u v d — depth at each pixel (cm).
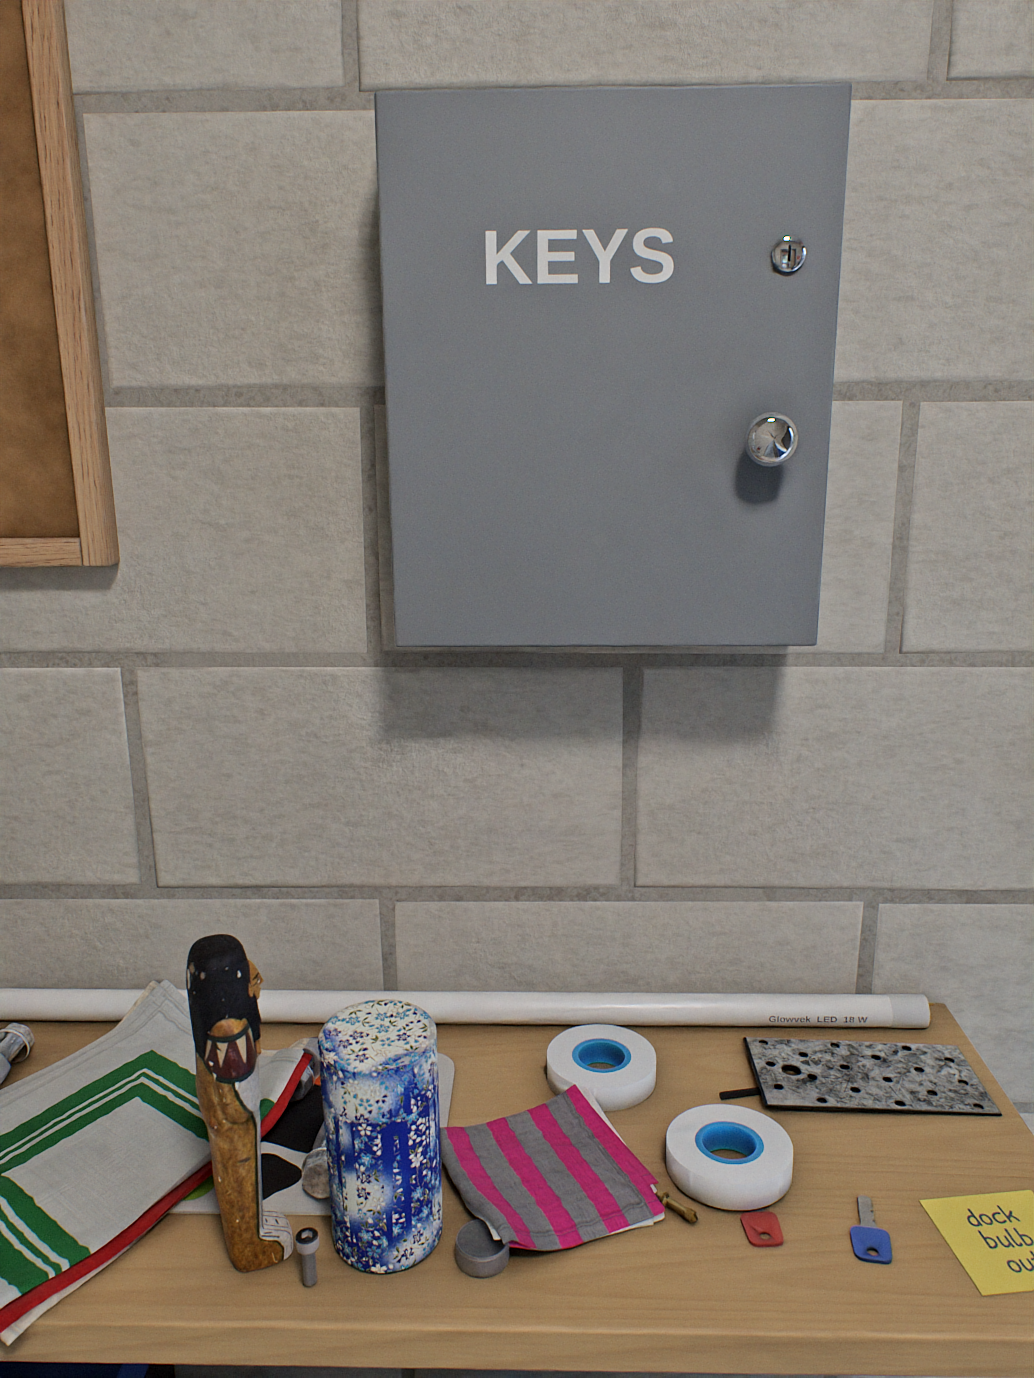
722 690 84.4
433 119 66.3
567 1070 78.3
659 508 71.9
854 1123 75.1
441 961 90.9
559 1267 62.7
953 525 80.6
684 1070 81.3
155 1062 81.4
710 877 88.3
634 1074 77.7
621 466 71.3
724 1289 61.0
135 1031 85.3
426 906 89.7
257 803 87.7
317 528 82.1
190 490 81.6
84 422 78.2
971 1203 67.3
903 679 83.8
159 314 78.5
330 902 89.9
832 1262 62.9
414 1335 58.8
